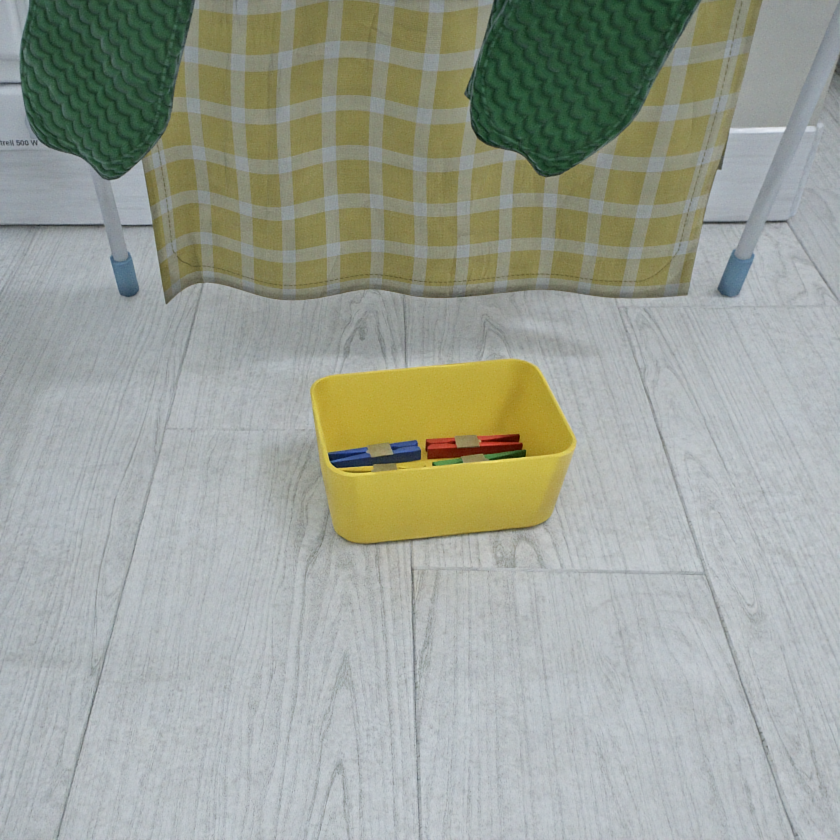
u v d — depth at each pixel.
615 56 0.354
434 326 0.923
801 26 0.930
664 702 0.602
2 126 0.972
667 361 0.868
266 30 0.694
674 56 0.693
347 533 0.702
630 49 0.351
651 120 0.722
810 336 0.889
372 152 0.757
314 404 0.717
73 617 0.669
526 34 0.358
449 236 0.791
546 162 0.385
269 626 0.657
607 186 0.762
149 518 0.739
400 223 0.785
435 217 0.778
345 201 0.784
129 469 0.782
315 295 0.832
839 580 0.672
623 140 0.736
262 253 0.808
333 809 0.556
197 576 0.693
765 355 0.870
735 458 0.769
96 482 0.772
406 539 0.711
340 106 0.739
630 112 0.365
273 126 0.736
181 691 0.620
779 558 0.688
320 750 0.585
